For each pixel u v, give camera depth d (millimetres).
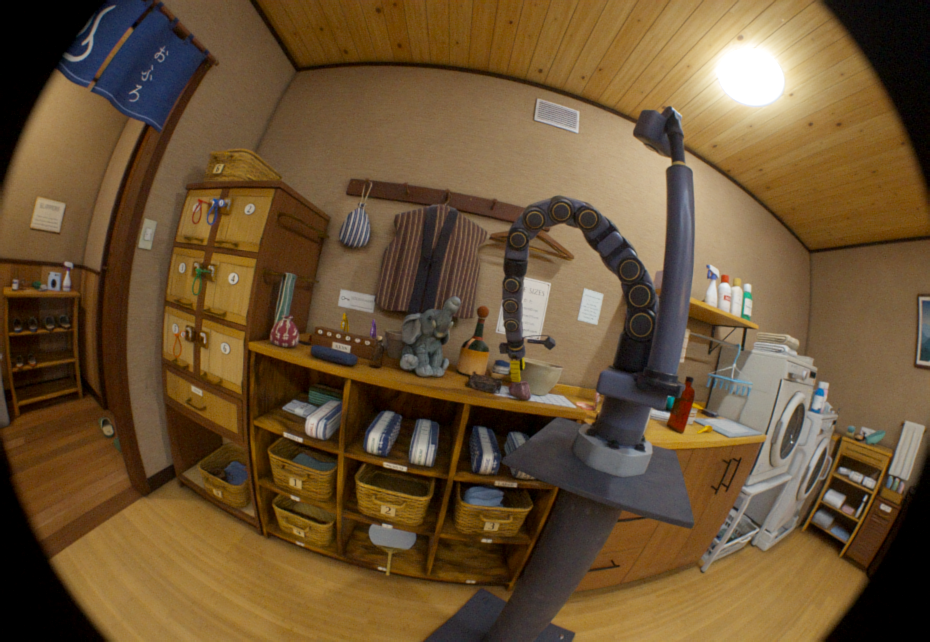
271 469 855
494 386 828
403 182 1137
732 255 1217
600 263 1184
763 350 939
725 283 964
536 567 469
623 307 1197
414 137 1129
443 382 847
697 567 780
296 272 965
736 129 808
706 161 1178
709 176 1192
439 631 572
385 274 1077
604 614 640
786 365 741
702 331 1224
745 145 866
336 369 742
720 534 969
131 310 582
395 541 954
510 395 833
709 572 708
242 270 731
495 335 1179
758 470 759
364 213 1070
